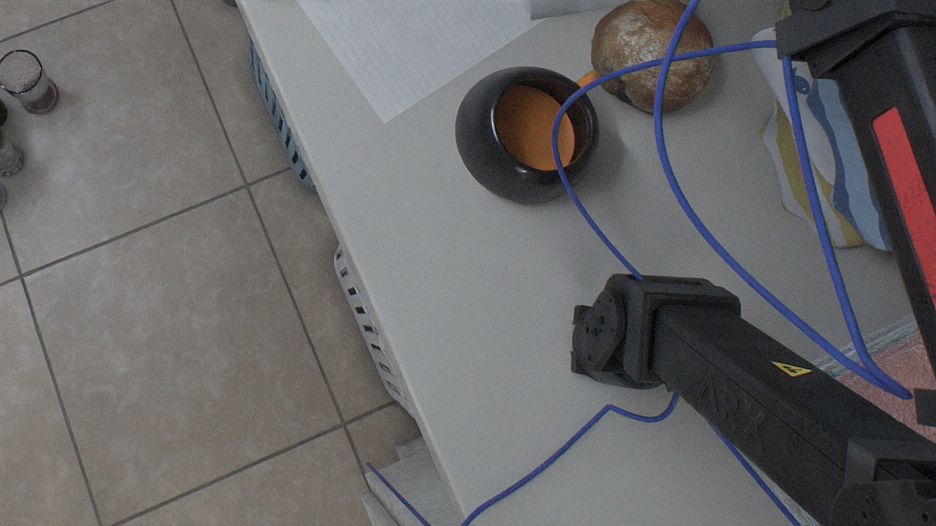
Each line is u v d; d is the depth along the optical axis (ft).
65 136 5.529
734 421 1.560
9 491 4.901
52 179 5.445
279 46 2.570
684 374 1.744
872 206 2.162
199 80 5.641
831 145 2.235
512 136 2.448
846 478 1.265
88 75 5.653
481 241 2.395
